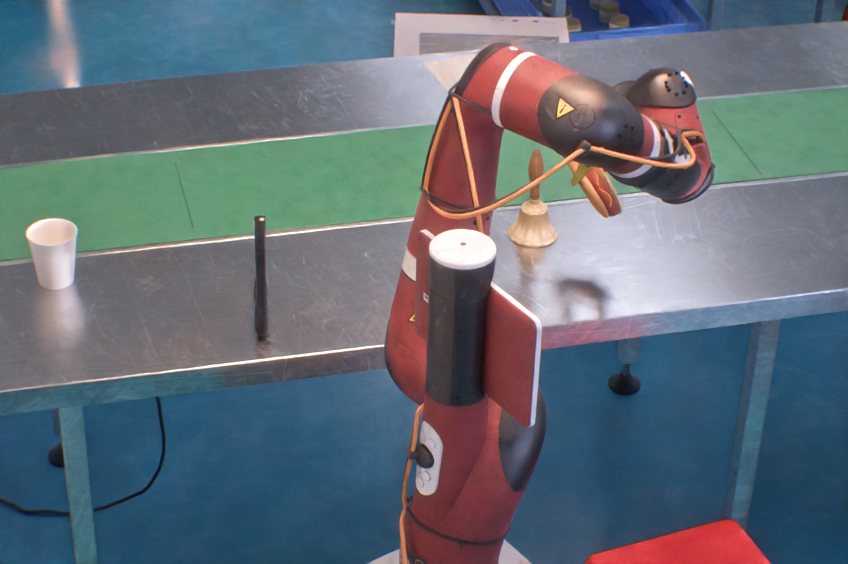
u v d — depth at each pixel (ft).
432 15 15.376
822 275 10.058
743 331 14.070
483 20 15.325
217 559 11.806
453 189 8.208
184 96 11.530
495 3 17.512
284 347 9.368
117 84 11.642
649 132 8.088
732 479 11.425
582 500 12.393
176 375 9.196
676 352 13.821
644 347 13.863
